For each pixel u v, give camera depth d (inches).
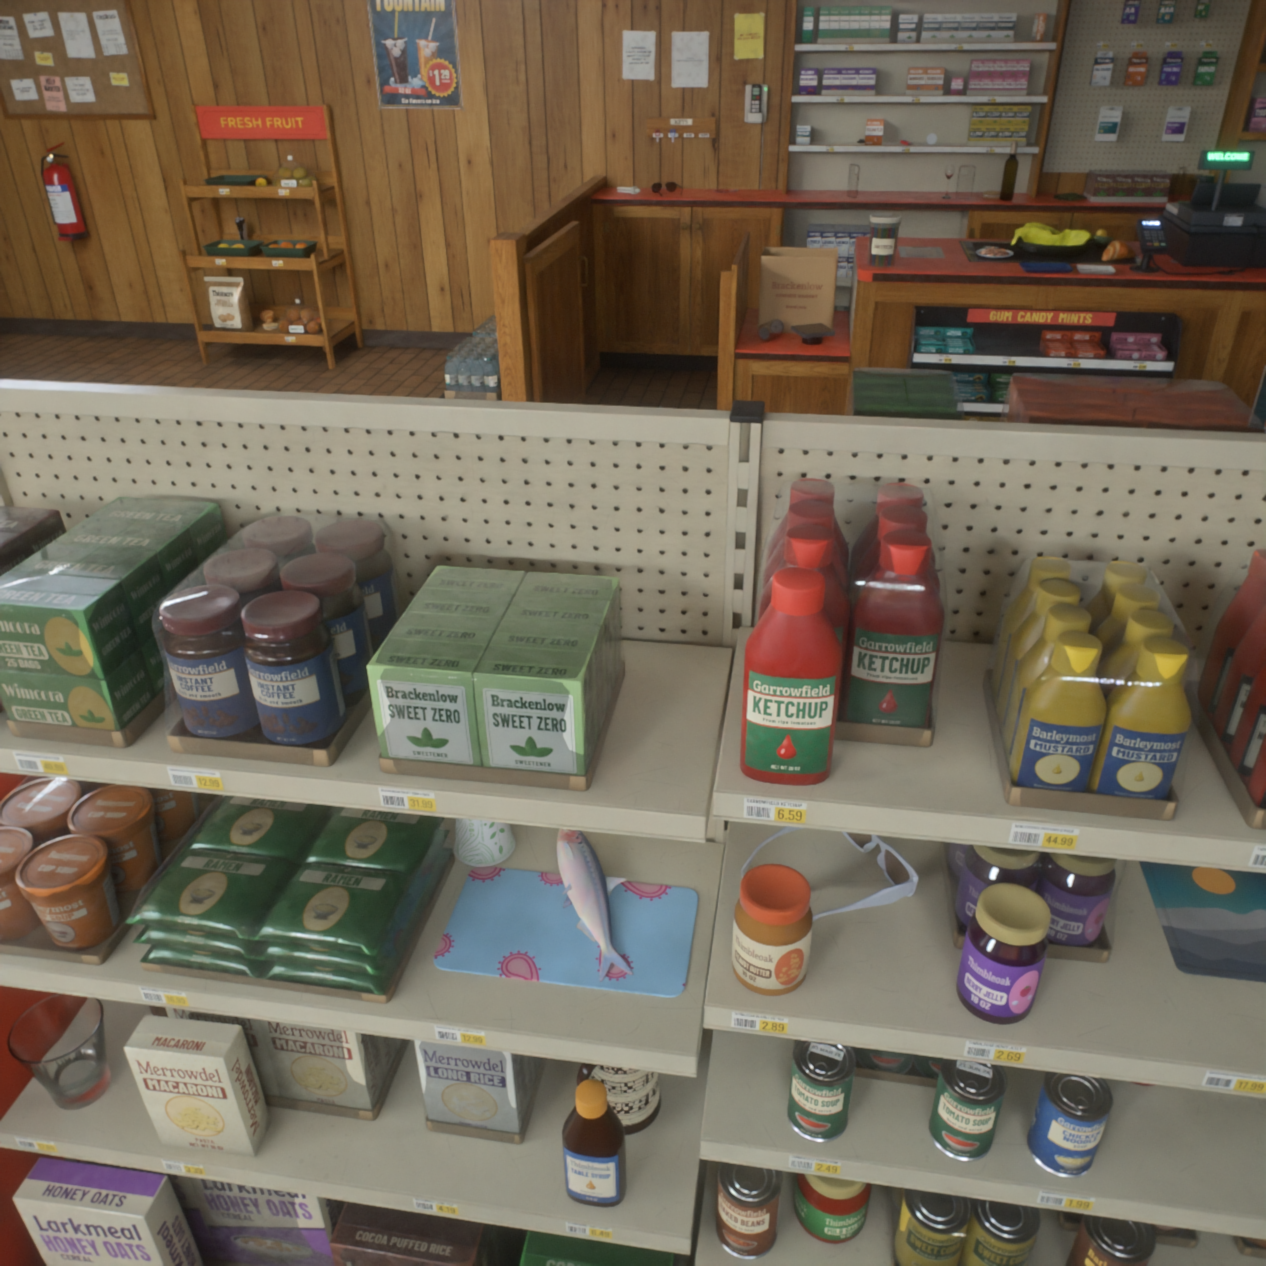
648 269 217.89
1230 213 145.33
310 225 236.93
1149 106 199.36
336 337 235.94
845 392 157.80
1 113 235.21
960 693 42.76
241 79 223.51
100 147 235.55
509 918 49.88
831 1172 45.85
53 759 42.21
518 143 221.21
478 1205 50.16
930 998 41.84
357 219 234.59
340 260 235.13
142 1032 49.82
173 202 239.24
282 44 218.74
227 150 231.46
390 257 237.73
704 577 47.33
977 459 42.62
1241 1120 46.63
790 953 40.70
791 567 35.33
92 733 41.88
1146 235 142.97
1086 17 193.88
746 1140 46.06
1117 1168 44.78
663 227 213.22
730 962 43.52
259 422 46.85
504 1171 51.60
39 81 229.86
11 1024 59.24
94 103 230.38
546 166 222.63
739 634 46.96
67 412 48.15
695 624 48.65
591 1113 46.74
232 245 234.33
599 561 47.77
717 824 53.86
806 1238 51.00
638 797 39.20
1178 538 42.96
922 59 201.68
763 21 202.91
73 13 221.63
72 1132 53.64
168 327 254.81
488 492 46.89
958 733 40.43
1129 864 48.19
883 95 200.25
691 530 46.26
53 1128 53.84
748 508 44.74
